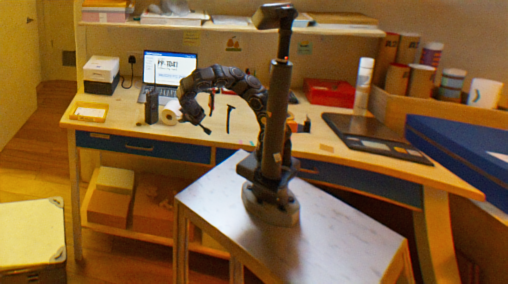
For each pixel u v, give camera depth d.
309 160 1.509
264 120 1.095
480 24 1.798
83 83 2.201
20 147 3.067
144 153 1.718
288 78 0.943
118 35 2.275
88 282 1.877
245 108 1.833
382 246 1.093
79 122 1.760
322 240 1.076
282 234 1.082
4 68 3.019
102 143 1.769
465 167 1.498
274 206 1.121
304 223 1.121
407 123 1.670
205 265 1.949
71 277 1.906
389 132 1.552
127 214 1.980
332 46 1.951
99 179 2.230
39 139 3.170
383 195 1.471
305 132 1.597
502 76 1.839
